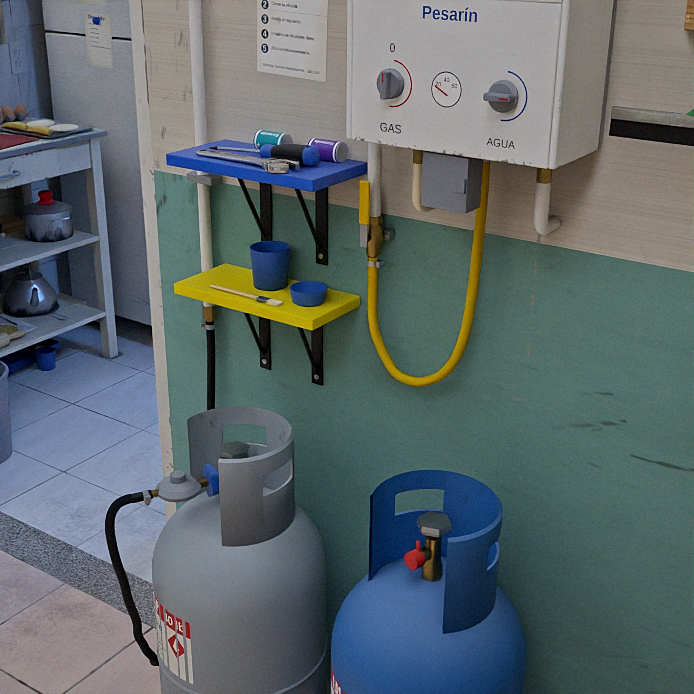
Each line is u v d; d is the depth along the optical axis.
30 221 3.530
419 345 1.693
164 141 1.872
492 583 1.516
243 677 1.732
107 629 2.385
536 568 1.704
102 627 2.391
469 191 1.378
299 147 1.588
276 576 1.695
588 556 1.638
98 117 3.688
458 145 1.350
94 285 4.003
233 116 1.761
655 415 1.491
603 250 1.455
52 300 3.730
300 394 1.883
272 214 1.782
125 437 3.256
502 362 1.612
